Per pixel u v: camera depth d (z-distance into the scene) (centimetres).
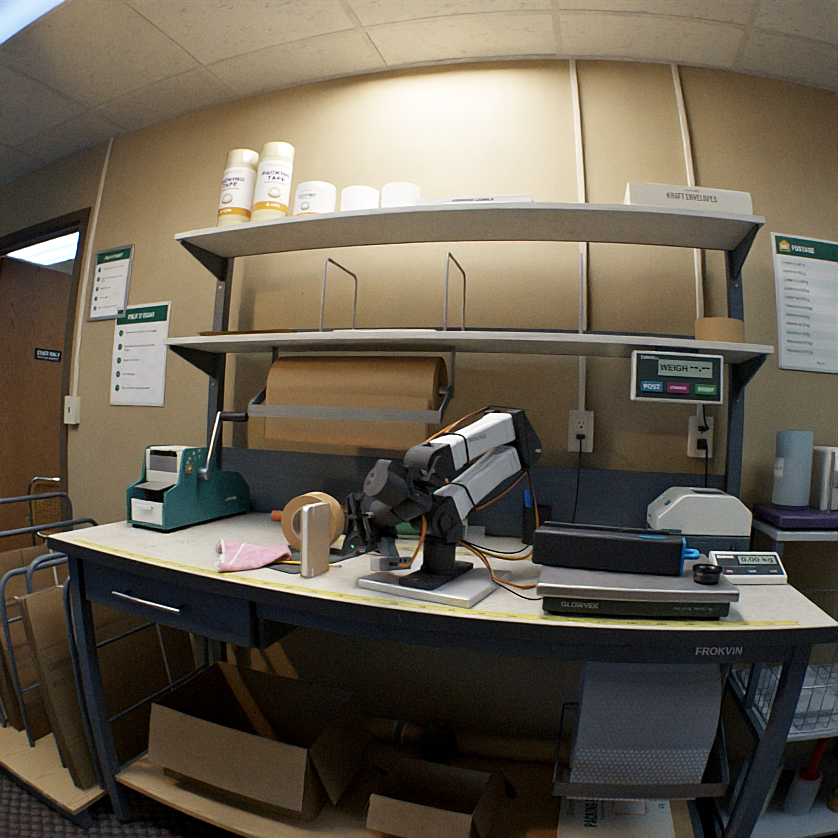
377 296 175.7
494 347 145.8
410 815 112.8
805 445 126.1
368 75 176.2
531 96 162.2
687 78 148.6
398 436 143.6
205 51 153.6
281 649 185.9
